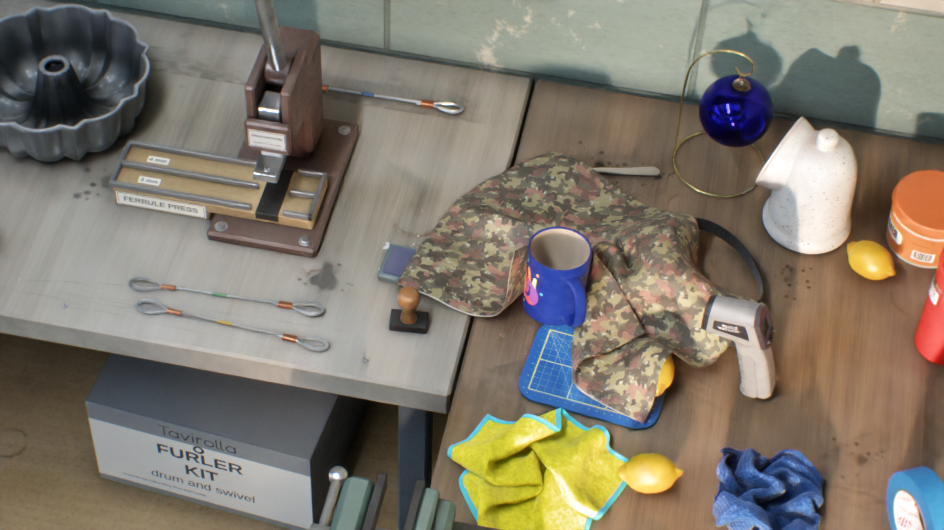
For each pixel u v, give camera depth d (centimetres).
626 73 266.2
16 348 309.7
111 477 291.9
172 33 273.9
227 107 263.8
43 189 252.1
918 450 227.2
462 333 237.4
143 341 235.7
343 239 247.6
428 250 244.9
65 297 239.5
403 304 233.3
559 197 253.3
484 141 260.8
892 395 232.8
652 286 235.3
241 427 275.5
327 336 236.5
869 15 249.7
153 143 252.5
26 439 297.4
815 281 245.1
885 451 227.0
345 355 234.5
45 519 287.4
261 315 238.4
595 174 255.6
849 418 230.2
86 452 296.0
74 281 241.3
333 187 251.8
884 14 249.1
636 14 257.8
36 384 304.8
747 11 253.5
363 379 232.3
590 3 258.0
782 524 218.5
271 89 243.7
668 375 228.7
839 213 243.8
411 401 233.5
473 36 267.0
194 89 266.1
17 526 286.4
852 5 249.1
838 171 239.2
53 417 300.4
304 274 243.3
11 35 262.3
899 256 248.0
